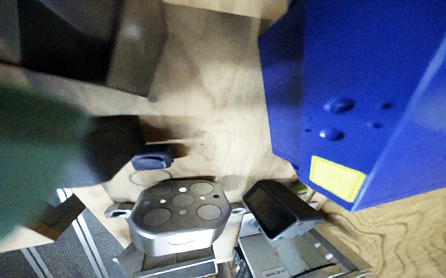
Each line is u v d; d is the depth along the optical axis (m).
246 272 0.284
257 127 0.166
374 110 0.052
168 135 0.148
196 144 0.162
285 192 0.200
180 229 0.110
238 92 0.137
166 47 0.106
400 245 0.218
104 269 1.399
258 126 0.166
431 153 0.065
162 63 0.111
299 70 0.094
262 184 0.212
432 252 0.189
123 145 0.089
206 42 0.109
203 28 0.104
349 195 0.083
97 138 0.063
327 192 0.100
